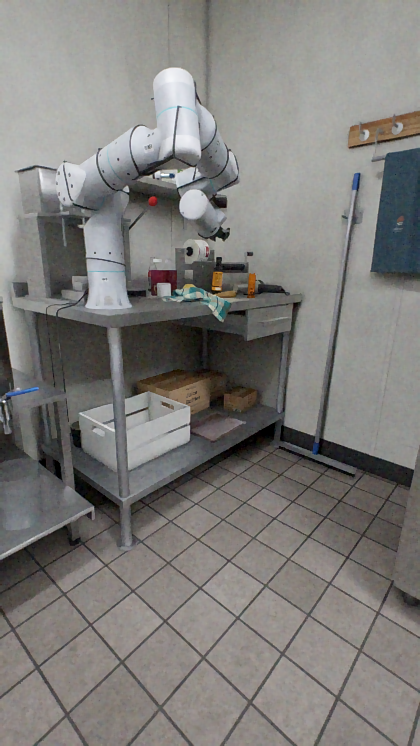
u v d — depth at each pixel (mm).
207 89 2106
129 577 1281
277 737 866
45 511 1190
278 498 1721
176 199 2110
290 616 1153
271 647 1061
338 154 1721
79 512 1187
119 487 1338
